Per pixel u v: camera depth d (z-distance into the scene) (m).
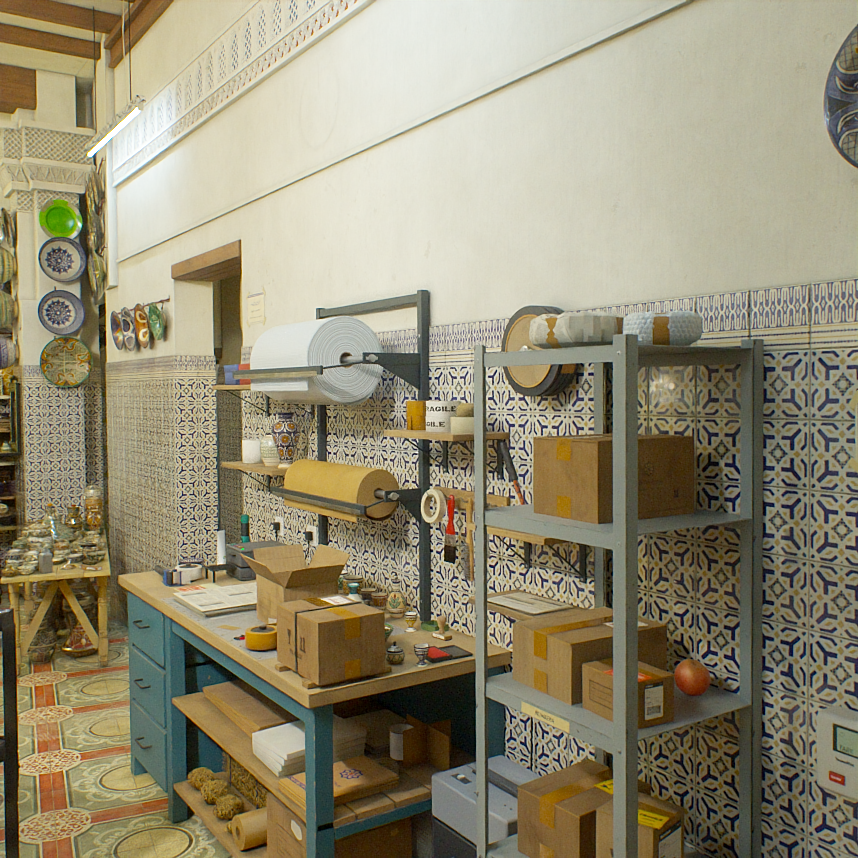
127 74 6.141
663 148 2.244
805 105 1.917
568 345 2.101
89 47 6.652
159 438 5.723
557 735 2.619
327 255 3.761
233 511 8.112
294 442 3.843
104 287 6.857
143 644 3.764
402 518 3.304
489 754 2.787
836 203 1.864
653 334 1.922
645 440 2.004
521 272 2.714
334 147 3.685
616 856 1.822
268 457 3.944
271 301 4.247
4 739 2.643
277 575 3.245
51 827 3.497
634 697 1.803
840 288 1.853
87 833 3.447
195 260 5.065
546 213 2.613
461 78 2.943
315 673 2.443
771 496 2.002
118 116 5.530
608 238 2.409
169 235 5.430
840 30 1.847
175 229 5.383
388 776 2.706
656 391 2.272
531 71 2.628
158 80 5.581
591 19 2.441
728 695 2.077
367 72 3.447
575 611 2.469
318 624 2.425
